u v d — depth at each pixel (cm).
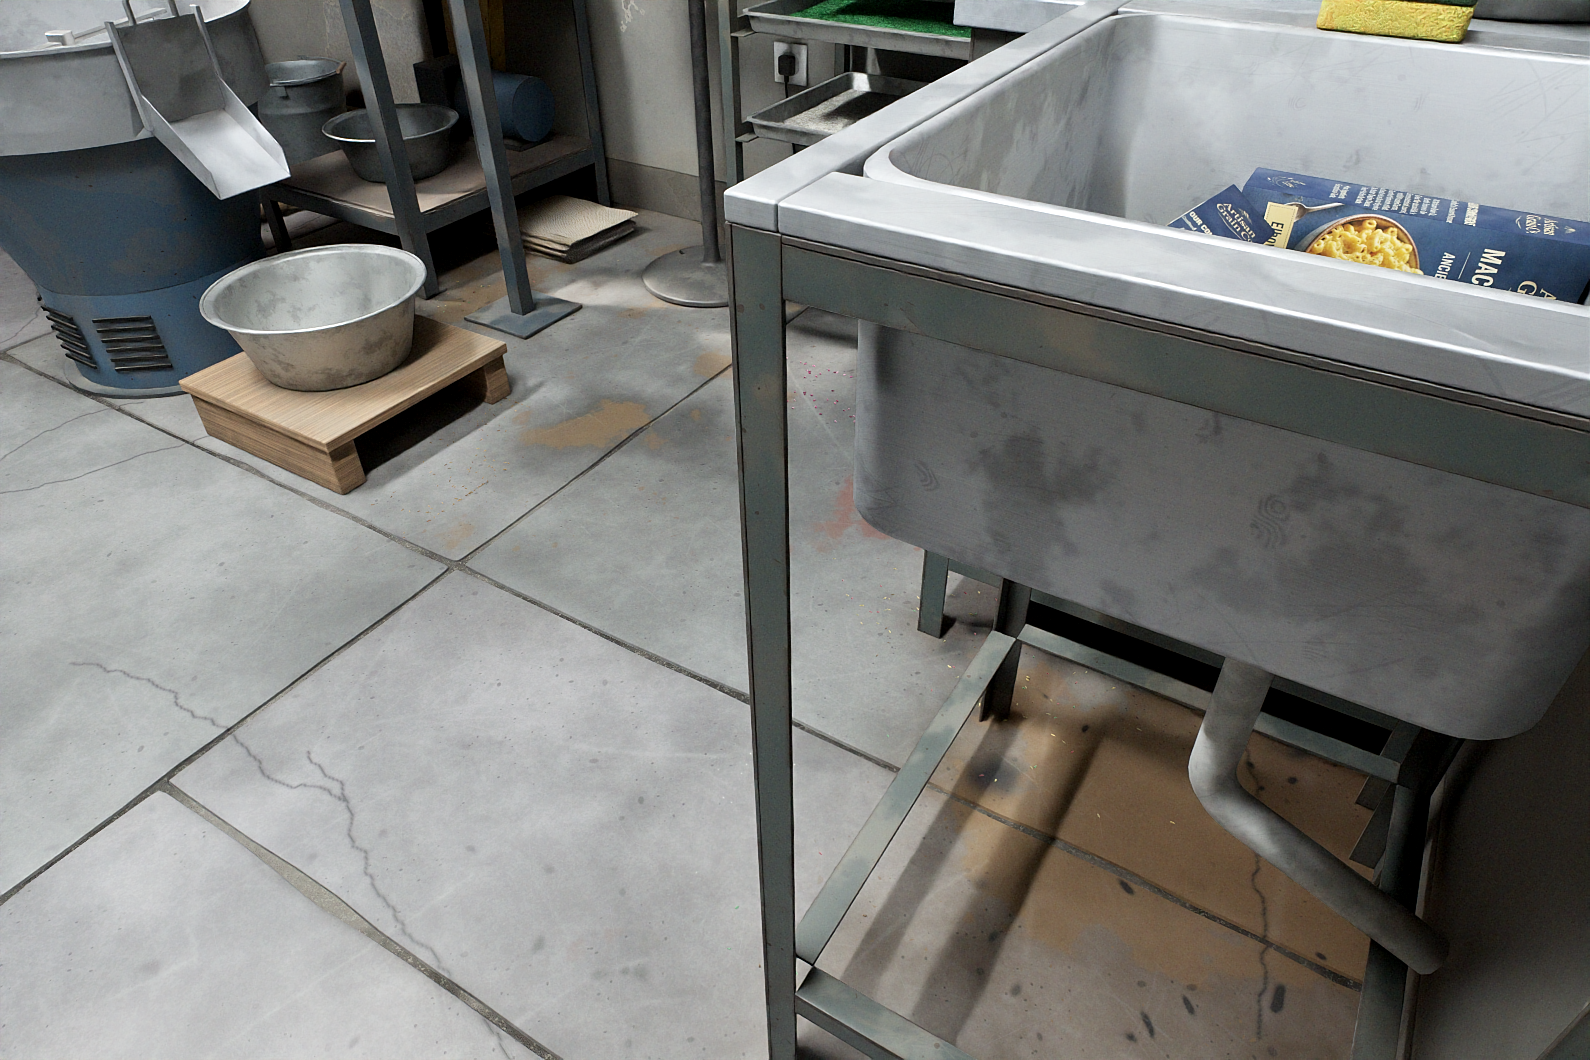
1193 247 38.3
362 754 123.1
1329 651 45.4
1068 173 72.7
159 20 156.7
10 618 142.9
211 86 166.4
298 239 254.2
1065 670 133.8
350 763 122.0
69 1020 97.3
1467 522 39.2
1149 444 44.6
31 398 191.8
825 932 87.0
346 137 236.4
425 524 159.9
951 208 41.7
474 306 223.0
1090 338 38.2
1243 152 73.9
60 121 155.4
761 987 99.6
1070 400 45.5
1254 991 99.1
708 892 107.9
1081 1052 94.5
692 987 99.6
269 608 144.2
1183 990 99.2
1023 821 115.0
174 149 160.7
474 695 130.7
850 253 41.8
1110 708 128.5
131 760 122.5
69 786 119.5
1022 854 111.5
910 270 40.7
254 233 196.1
